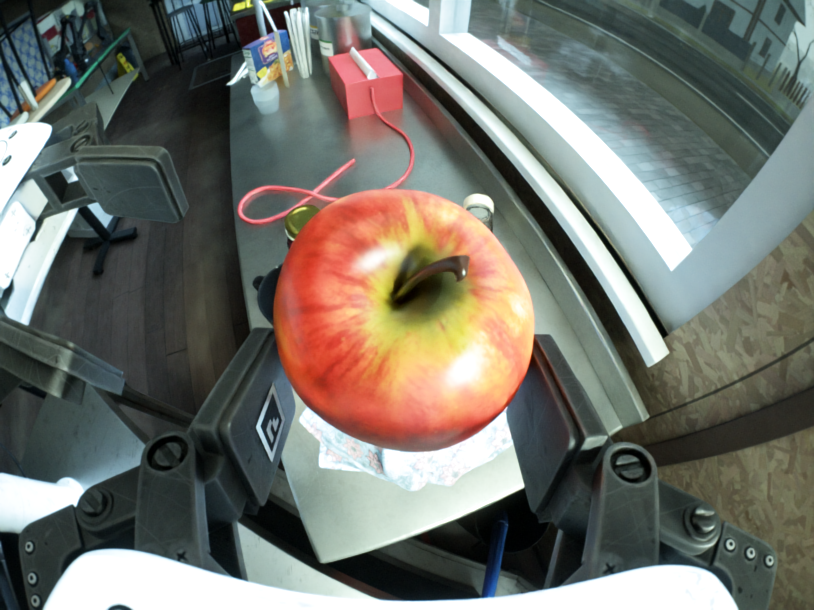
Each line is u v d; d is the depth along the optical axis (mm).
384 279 74
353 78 625
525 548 698
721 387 274
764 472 206
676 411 352
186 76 2724
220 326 1440
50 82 817
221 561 52
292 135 668
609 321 456
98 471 399
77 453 406
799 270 158
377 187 591
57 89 808
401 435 68
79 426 430
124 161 77
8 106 1298
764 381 213
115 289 1522
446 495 375
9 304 74
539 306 490
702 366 300
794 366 174
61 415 433
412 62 763
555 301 494
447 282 68
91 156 73
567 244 500
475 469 389
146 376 1315
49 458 389
